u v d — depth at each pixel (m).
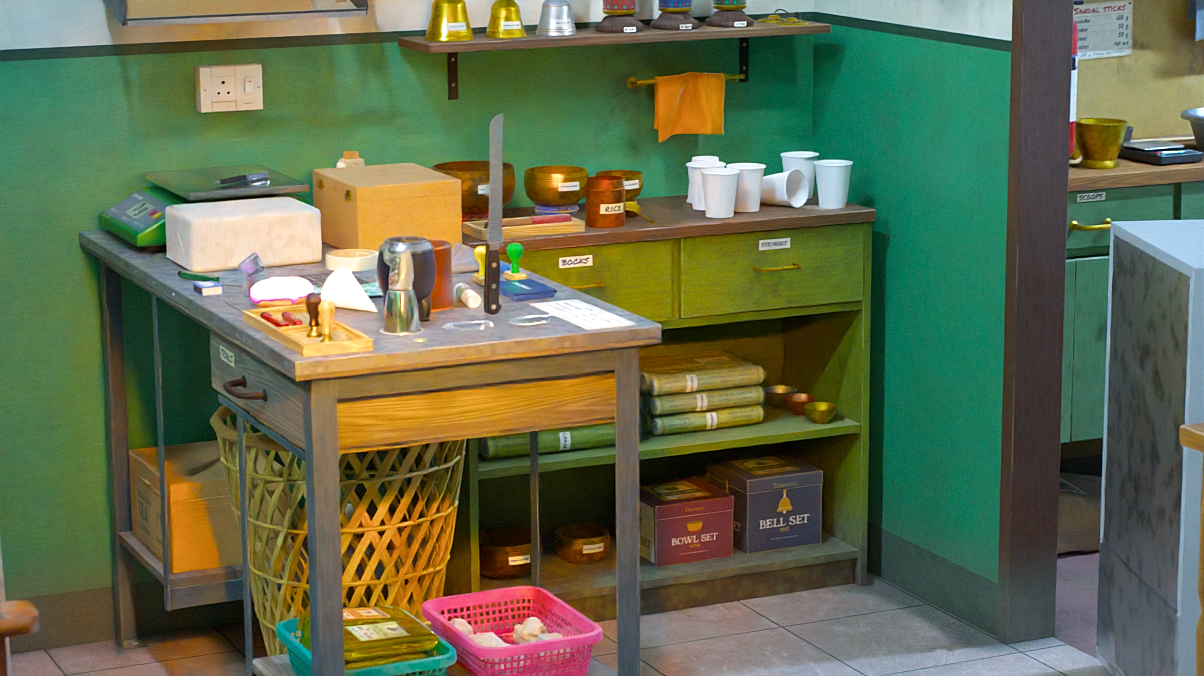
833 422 5.465
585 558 5.394
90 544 5.150
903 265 5.377
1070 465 6.122
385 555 4.530
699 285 5.222
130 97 5.021
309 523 3.982
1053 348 5.060
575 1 5.376
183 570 4.867
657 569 5.376
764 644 5.153
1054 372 5.071
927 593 5.411
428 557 4.782
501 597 4.497
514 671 4.275
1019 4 4.901
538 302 4.304
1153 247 4.594
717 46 5.533
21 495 5.074
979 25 5.040
